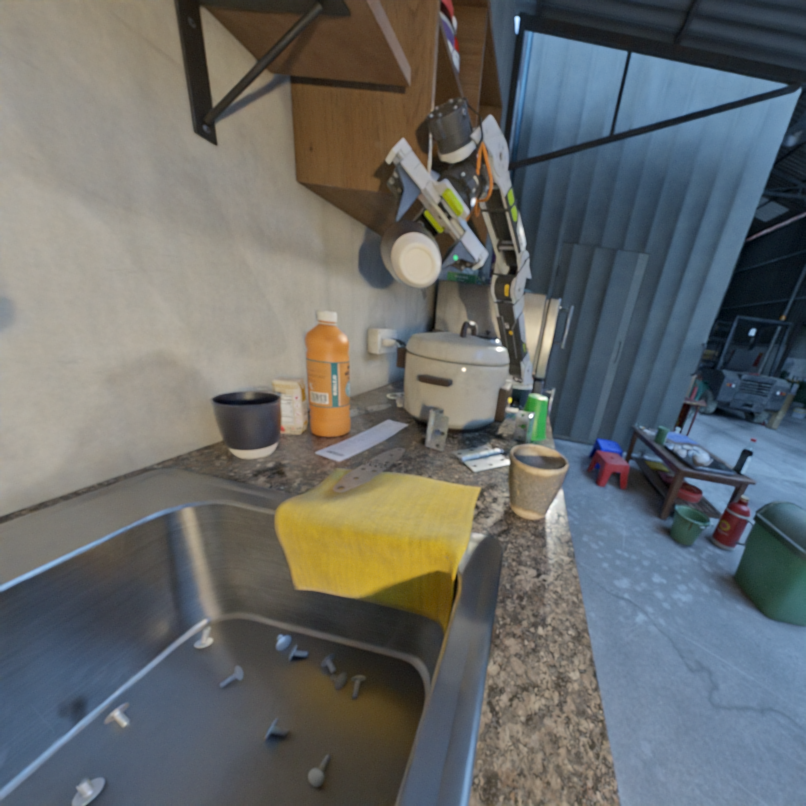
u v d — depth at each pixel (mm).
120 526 291
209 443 469
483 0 637
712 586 1462
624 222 2530
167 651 337
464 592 279
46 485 311
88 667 275
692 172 2357
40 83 264
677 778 776
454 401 630
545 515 423
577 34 1936
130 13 308
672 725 886
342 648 368
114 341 341
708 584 1471
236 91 368
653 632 1172
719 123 2254
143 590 310
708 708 945
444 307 1250
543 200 2549
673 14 1791
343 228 680
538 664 230
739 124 2241
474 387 632
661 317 2719
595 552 1570
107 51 298
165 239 370
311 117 502
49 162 276
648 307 2707
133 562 299
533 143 2445
